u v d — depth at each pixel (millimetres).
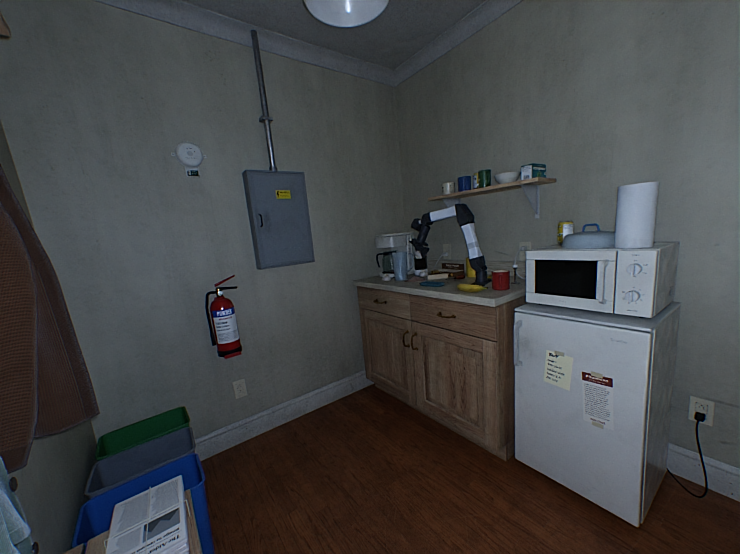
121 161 1487
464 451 1704
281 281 2025
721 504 1303
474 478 1518
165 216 1611
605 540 1191
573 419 1285
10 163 1252
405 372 2037
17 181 1280
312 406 2236
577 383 1246
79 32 1370
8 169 1215
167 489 964
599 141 1459
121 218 1506
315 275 2169
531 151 1707
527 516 1304
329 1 1250
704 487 1383
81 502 1185
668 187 1305
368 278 2329
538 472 1521
